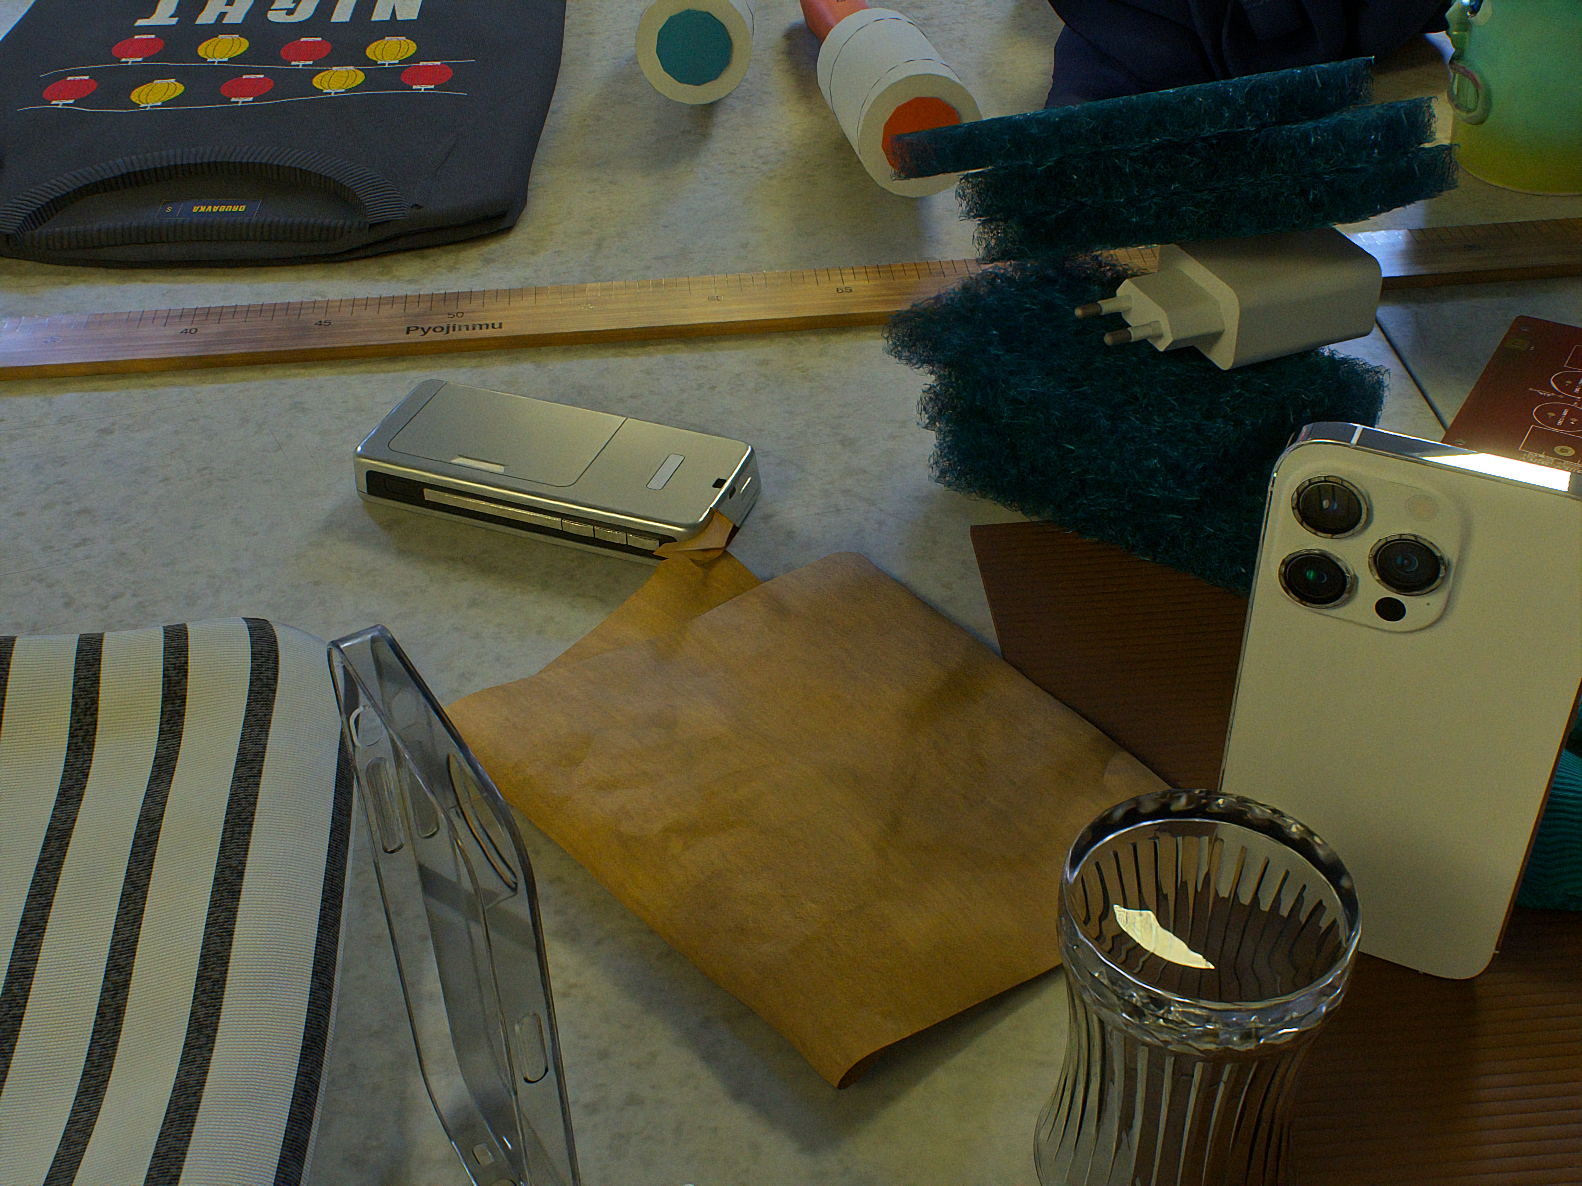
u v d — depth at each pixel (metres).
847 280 0.741
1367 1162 0.429
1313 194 0.530
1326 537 0.403
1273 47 0.859
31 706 0.515
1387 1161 0.429
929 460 0.632
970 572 0.605
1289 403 0.575
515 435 0.636
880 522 0.627
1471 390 0.677
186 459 0.663
